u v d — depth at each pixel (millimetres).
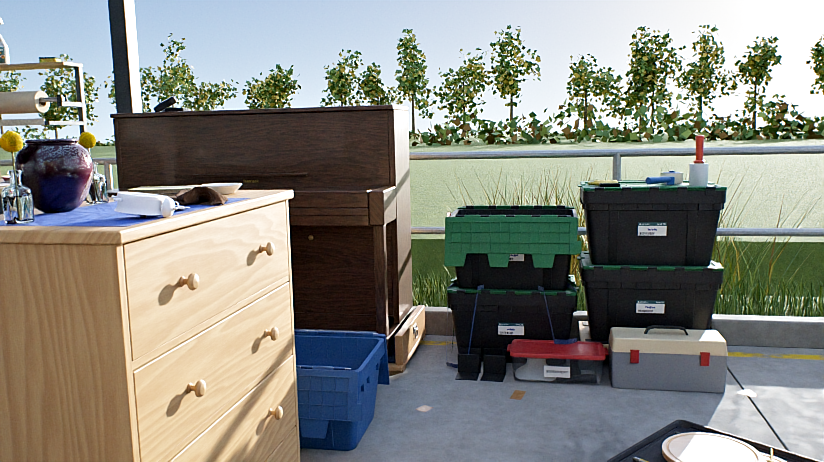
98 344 1202
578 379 3021
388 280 3359
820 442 2429
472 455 2393
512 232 3158
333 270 3408
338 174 3326
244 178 3423
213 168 3449
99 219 1316
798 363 3230
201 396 1399
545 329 3249
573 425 2615
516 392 2953
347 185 3324
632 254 3141
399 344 3129
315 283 3436
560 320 3226
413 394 2961
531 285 3254
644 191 3055
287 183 3383
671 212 3061
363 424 2541
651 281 3102
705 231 3053
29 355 1233
